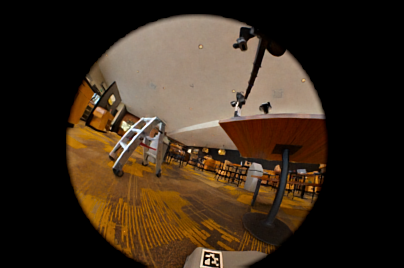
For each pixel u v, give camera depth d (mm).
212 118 3998
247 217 370
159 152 964
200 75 1752
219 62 1155
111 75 1213
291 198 600
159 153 967
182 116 4763
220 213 481
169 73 1802
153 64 1363
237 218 396
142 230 136
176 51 975
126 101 3930
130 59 884
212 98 2630
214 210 526
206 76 1740
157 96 3204
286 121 181
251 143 552
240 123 385
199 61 1262
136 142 609
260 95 1548
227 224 325
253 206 613
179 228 242
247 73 1137
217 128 4100
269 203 633
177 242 144
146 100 3668
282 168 334
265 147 501
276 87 953
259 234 146
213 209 543
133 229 114
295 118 132
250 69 982
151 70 1613
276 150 437
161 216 291
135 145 606
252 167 1719
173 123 6322
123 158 488
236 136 549
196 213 437
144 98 3472
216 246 139
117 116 4156
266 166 3995
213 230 265
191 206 528
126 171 591
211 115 3767
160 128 890
